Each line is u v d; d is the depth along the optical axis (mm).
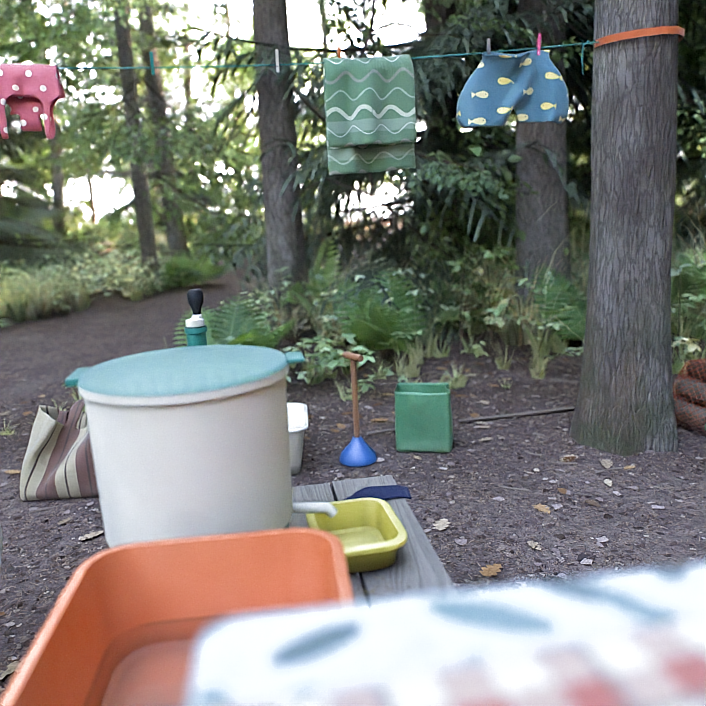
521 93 2464
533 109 2518
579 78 5420
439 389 2877
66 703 700
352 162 2437
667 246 2545
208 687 285
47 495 2484
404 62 2370
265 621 329
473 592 344
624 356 2609
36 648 675
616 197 2538
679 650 287
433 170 4087
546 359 4038
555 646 295
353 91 2367
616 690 266
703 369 2936
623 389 2627
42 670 665
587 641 297
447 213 5280
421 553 1139
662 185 2492
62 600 759
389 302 4657
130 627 873
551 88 2466
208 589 889
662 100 2433
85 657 769
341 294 5157
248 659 301
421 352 4315
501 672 279
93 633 806
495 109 2464
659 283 2563
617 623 313
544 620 318
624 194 2517
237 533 897
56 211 17378
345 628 320
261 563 894
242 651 307
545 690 267
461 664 287
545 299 4655
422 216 5230
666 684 269
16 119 9663
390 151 2462
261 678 289
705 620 307
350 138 2409
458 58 4602
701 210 7730
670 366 2676
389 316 4178
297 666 295
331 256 5562
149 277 9326
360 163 2474
